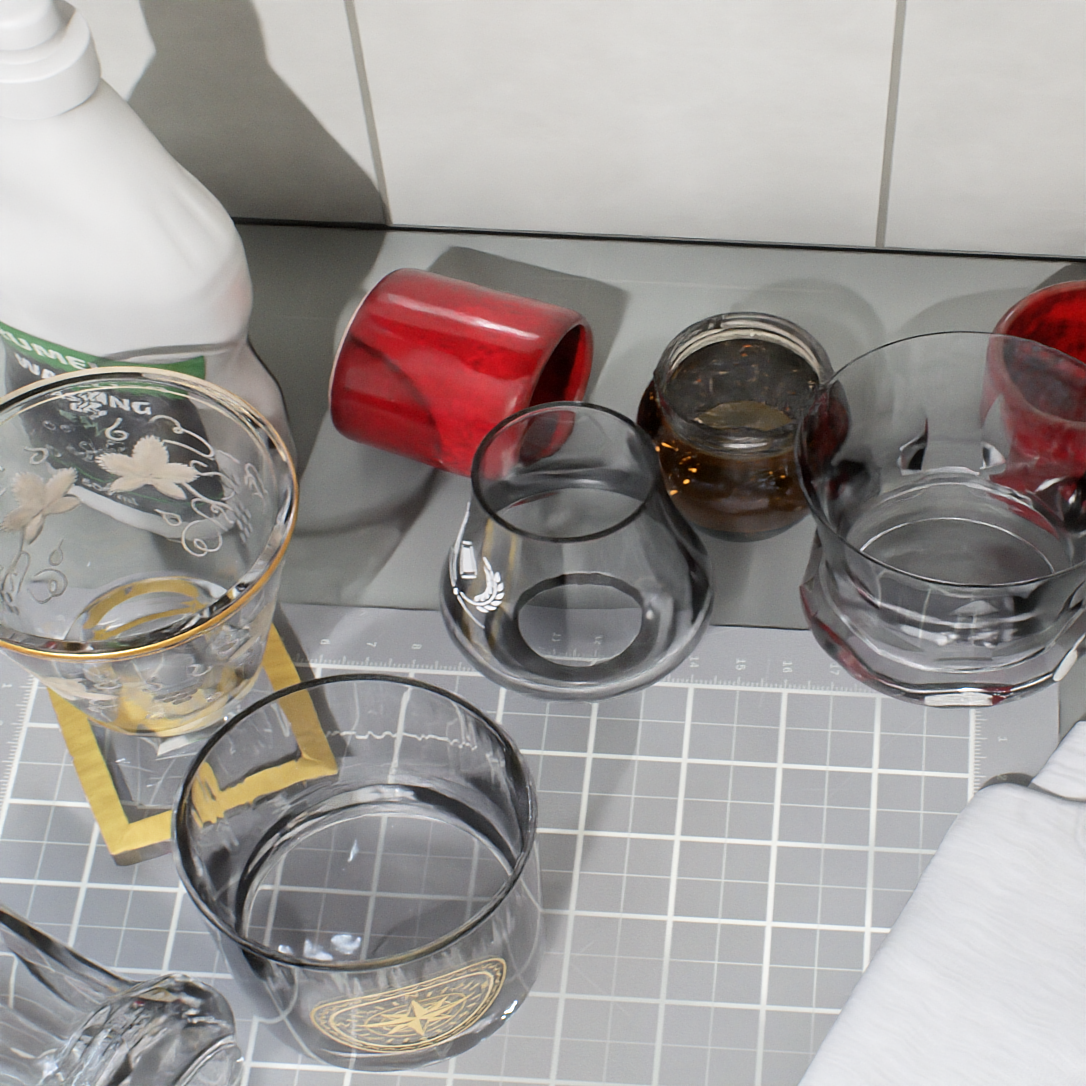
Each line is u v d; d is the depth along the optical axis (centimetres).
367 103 83.4
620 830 76.2
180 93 83.5
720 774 77.2
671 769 77.3
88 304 71.2
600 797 76.8
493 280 87.6
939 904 73.2
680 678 79.0
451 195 87.2
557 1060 72.4
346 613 80.3
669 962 74.0
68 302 71.5
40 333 73.5
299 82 82.7
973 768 77.3
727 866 75.6
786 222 87.3
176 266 70.6
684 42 79.9
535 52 80.7
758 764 77.4
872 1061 70.4
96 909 75.0
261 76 82.6
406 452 80.8
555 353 83.4
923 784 77.0
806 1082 70.1
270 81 82.7
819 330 86.4
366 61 81.6
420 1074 72.2
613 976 73.8
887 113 82.2
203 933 74.6
